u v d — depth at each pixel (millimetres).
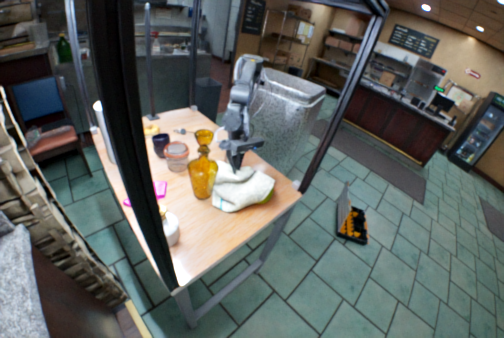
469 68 3408
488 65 3067
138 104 149
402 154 3250
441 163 3765
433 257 1676
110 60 115
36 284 336
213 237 560
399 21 4109
